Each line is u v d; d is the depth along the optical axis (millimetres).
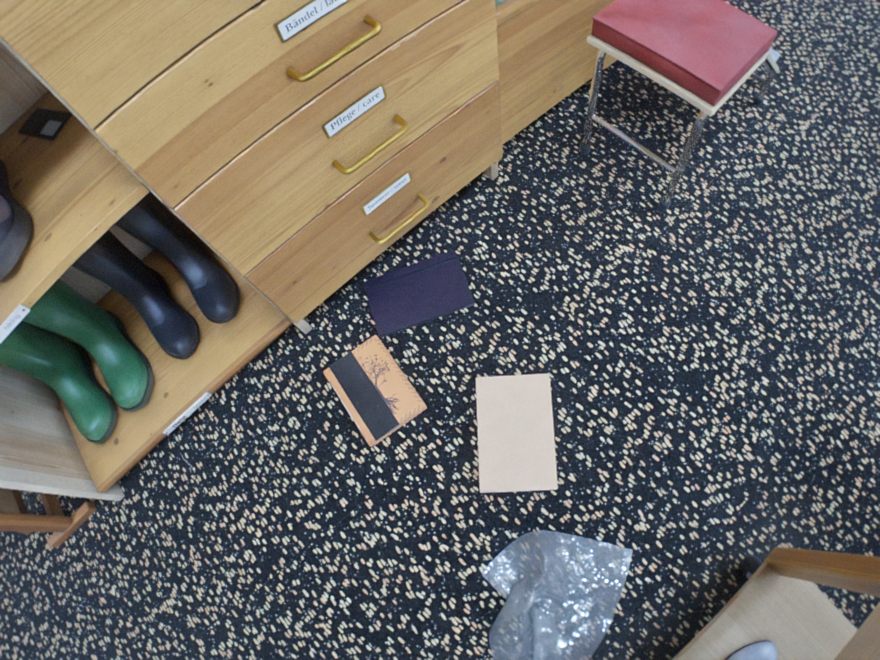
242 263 745
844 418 841
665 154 1100
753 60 724
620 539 843
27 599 937
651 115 1145
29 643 900
